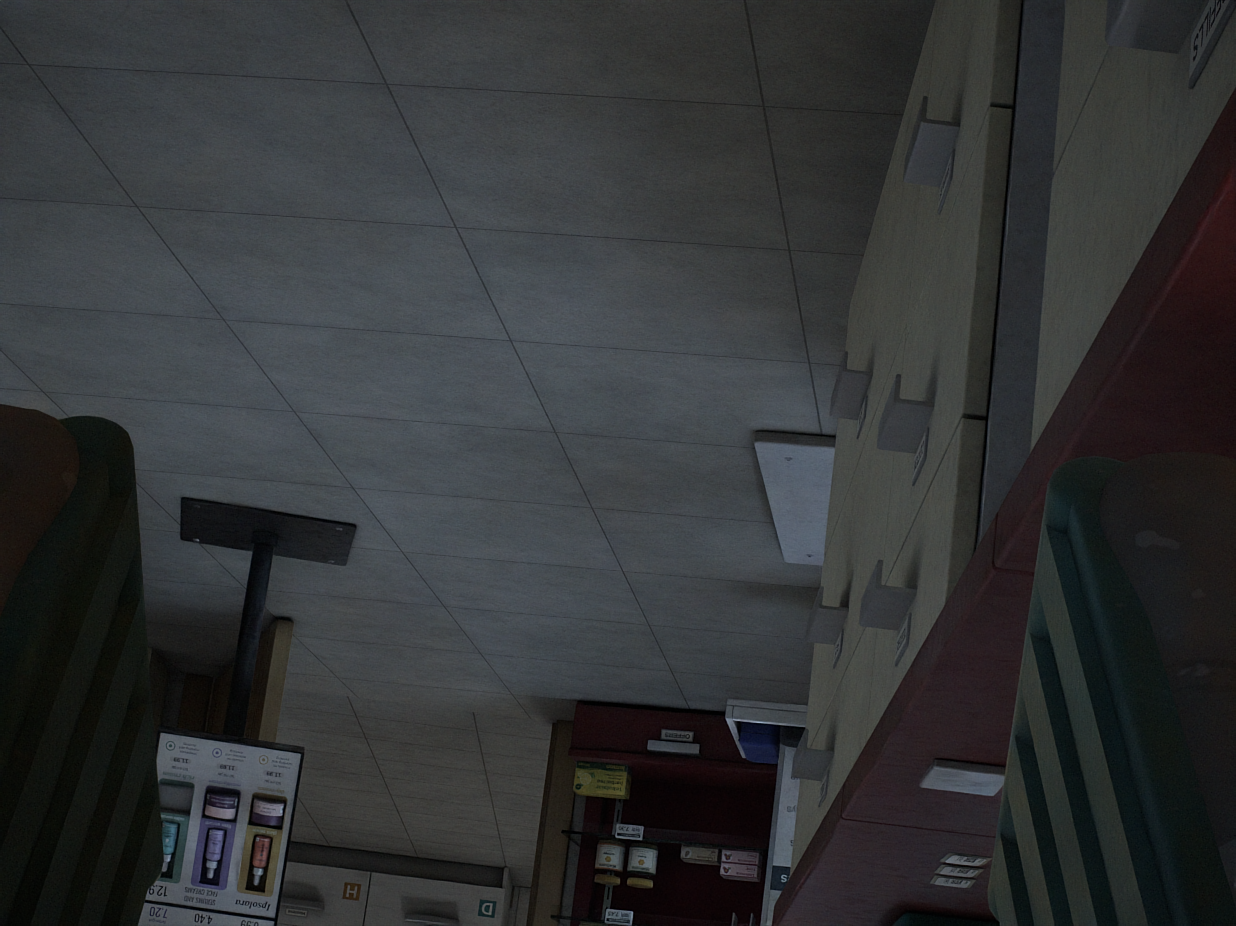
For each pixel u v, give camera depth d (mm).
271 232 3677
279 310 3995
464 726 7136
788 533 4776
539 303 3825
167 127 3356
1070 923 107
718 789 6749
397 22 2980
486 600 5672
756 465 4470
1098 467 112
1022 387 1861
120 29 3085
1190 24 1116
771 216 3400
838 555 3030
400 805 8651
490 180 3398
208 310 4035
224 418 4586
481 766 7722
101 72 3212
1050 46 1934
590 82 3073
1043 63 1931
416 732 7314
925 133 2168
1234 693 97
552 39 2975
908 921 2845
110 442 110
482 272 3730
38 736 97
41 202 3670
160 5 3009
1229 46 1026
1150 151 1186
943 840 2372
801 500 4561
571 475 4665
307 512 5139
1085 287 1338
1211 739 95
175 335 4173
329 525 5191
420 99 3178
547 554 5226
